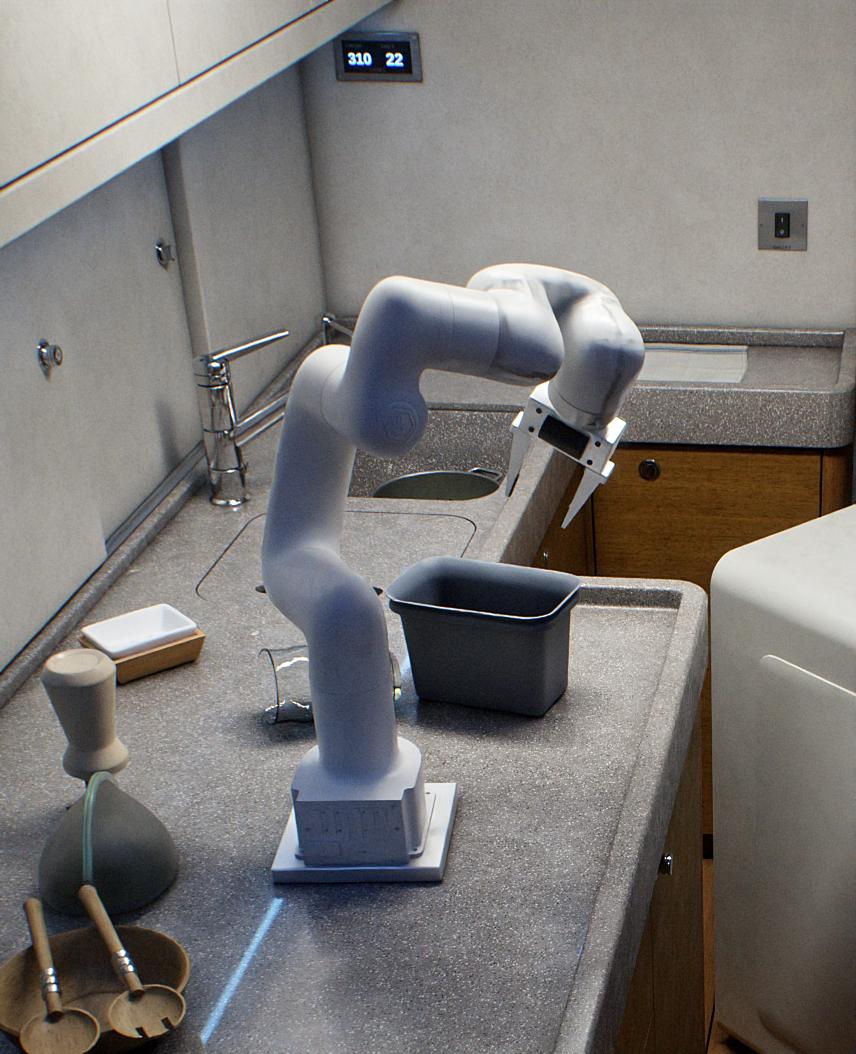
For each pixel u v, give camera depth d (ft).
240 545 8.850
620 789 6.944
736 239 11.120
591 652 7.895
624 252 11.221
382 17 10.684
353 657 6.158
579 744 7.231
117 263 8.668
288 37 8.724
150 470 9.141
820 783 9.030
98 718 6.588
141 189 8.897
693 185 10.987
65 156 6.546
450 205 11.179
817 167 10.870
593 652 7.895
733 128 10.806
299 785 6.367
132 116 7.089
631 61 10.675
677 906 7.996
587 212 11.123
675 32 10.576
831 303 11.258
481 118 10.911
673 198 11.035
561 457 9.851
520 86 10.801
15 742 7.257
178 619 7.826
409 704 7.510
